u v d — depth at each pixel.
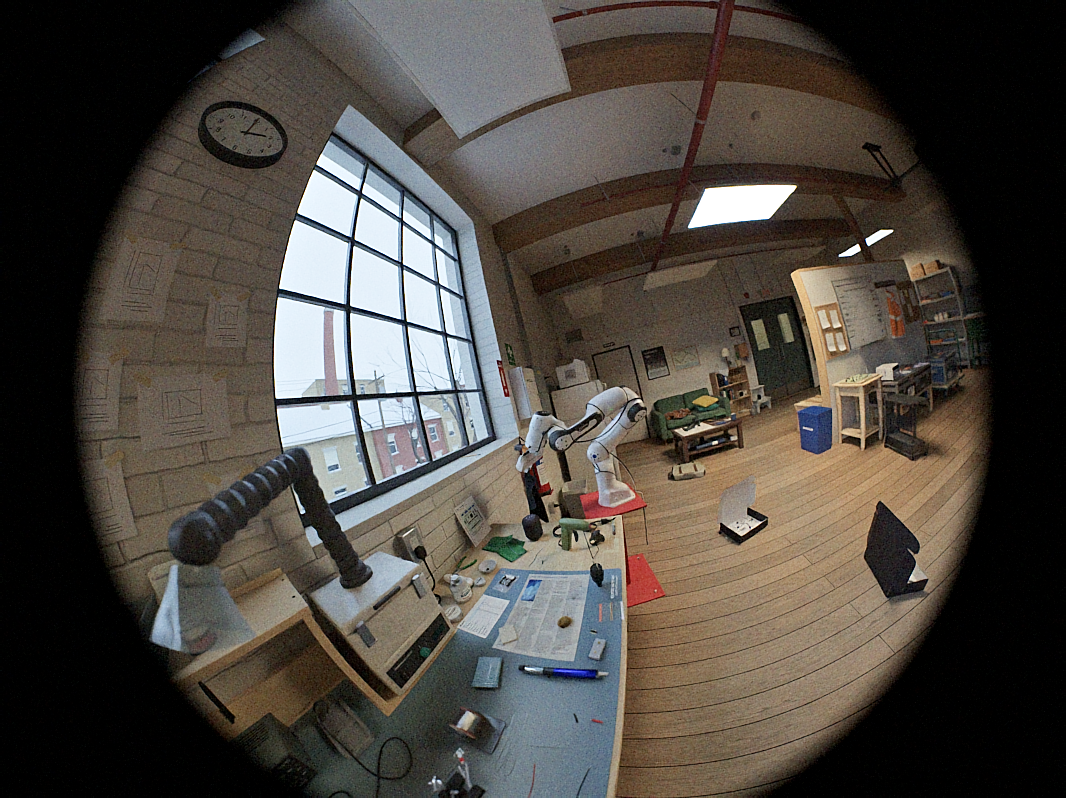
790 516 0.931
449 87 0.399
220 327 0.214
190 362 0.148
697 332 4.004
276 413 0.451
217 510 0.091
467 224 1.852
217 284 0.192
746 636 0.433
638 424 4.524
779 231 2.189
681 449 2.888
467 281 1.862
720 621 0.591
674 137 1.190
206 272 0.157
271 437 0.326
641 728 0.254
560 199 2.079
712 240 2.746
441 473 0.995
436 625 0.366
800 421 1.549
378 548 0.513
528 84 0.451
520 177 1.726
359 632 0.211
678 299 4.090
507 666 0.294
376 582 0.336
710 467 2.273
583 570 0.595
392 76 0.449
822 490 0.892
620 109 0.976
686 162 1.160
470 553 0.816
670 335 4.208
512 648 0.345
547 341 3.776
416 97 0.668
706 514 1.512
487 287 1.845
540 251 3.177
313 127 0.303
